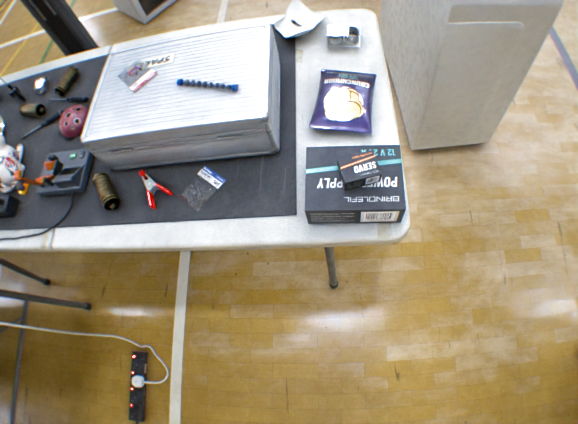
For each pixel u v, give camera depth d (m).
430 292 1.400
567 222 1.426
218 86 0.761
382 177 0.725
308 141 0.866
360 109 0.846
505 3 0.862
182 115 0.752
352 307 1.417
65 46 1.548
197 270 1.552
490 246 1.437
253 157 0.862
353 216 0.735
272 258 1.535
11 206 0.877
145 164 0.876
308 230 0.779
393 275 1.446
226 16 2.202
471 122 1.413
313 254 1.520
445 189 1.561
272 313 1.444
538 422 1.137
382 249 1.493
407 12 1.311
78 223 0.854
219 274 1.534
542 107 1.669
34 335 1.512
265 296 1.475
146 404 1.345
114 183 0.887
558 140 1.586
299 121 0.892
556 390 1.171
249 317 1.448
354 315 1.403
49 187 0.877
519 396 1.190
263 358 1.378
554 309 1.296
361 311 1.406
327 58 0.967
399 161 0.734
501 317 1.320
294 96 0.920
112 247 0.823
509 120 1.660
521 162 1.566
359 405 1.267
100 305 1.538
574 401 1.140
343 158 0.713
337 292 1.447
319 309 1.429
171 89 0.788
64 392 1.390
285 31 1.017
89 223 0.849
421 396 1.250
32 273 1.496
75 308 1.545
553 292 1.323
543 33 0.954
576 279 1.326
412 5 1.227
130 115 0.775
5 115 1.080
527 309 1.315
